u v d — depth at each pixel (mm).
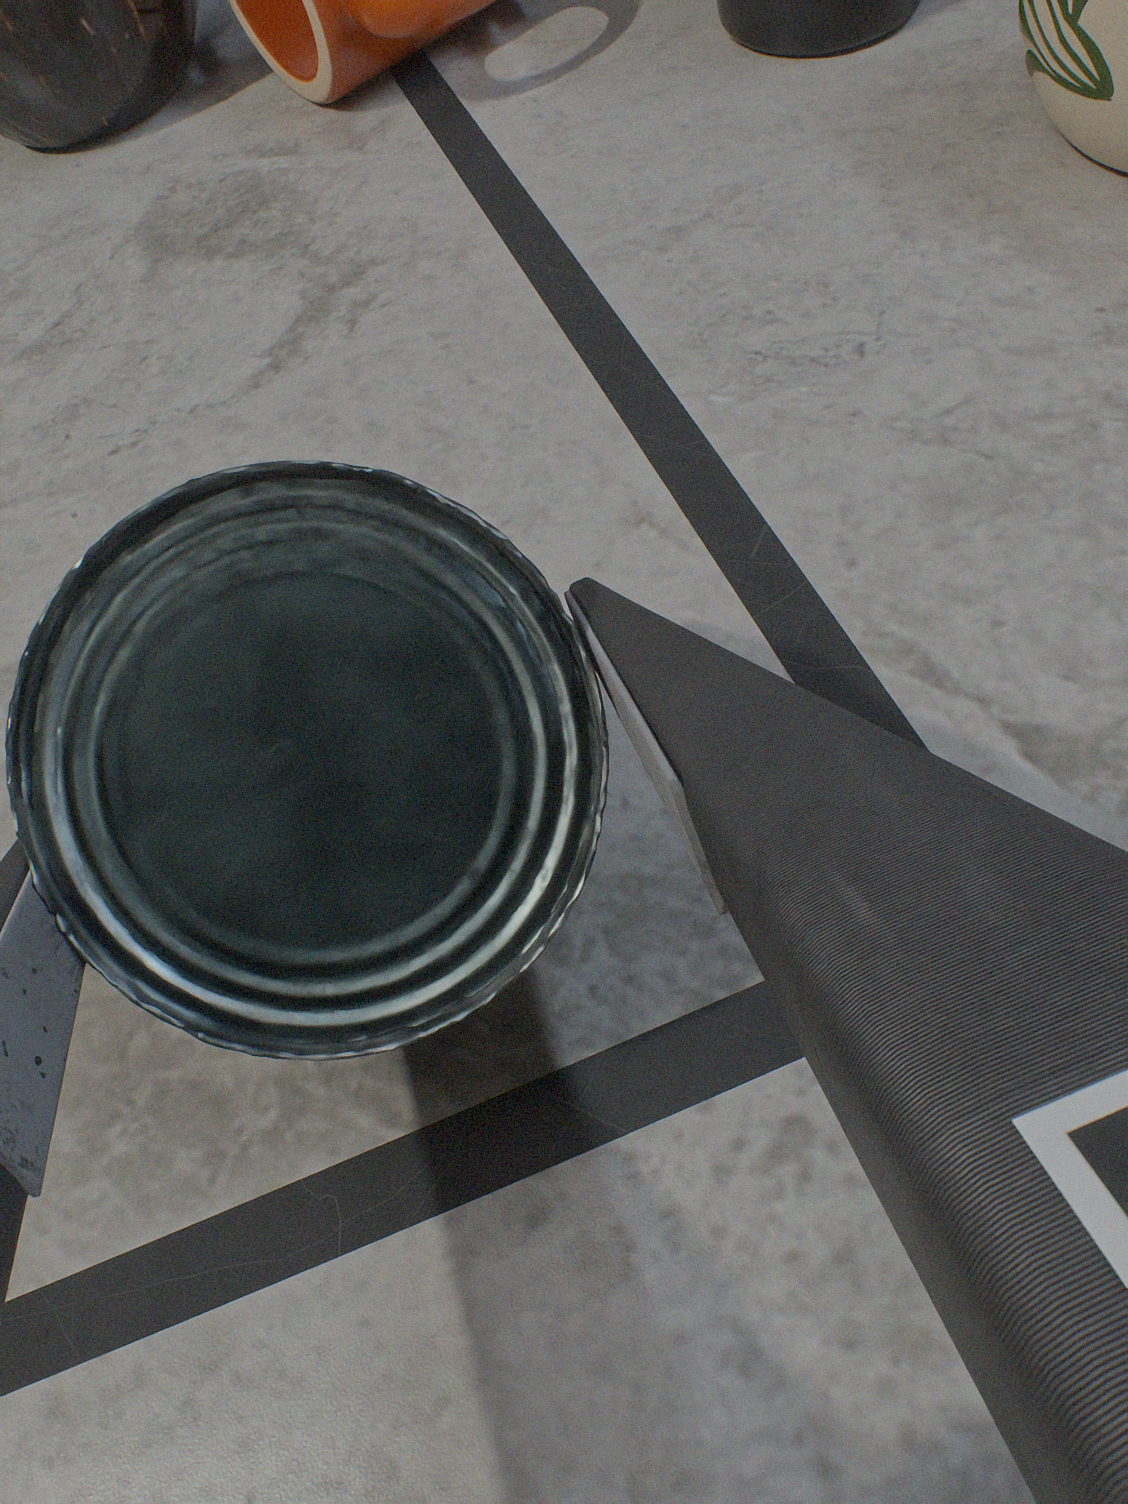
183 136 420
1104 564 238
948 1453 163
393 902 162
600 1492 169
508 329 319
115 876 160
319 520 157
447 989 162
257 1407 185
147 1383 190
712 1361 175
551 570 268
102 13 380
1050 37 279
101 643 157
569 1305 184
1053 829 89
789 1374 172
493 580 158
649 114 364
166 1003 161
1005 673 229
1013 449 259
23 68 383
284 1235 199
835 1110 96
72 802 159
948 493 256
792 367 288
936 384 275
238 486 156
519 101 384
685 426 284
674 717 127
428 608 158
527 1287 186
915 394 275
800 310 299
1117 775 213
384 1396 182
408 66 413
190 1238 202
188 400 332
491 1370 181
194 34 430
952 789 97
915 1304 174
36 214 412
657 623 150
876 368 282
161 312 360
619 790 233
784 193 327
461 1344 184
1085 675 225
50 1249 206
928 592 243
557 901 161
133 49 398
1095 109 281
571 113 373
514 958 162
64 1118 219
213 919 161
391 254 350
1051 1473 58
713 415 284
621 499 276
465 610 159
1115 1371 55
